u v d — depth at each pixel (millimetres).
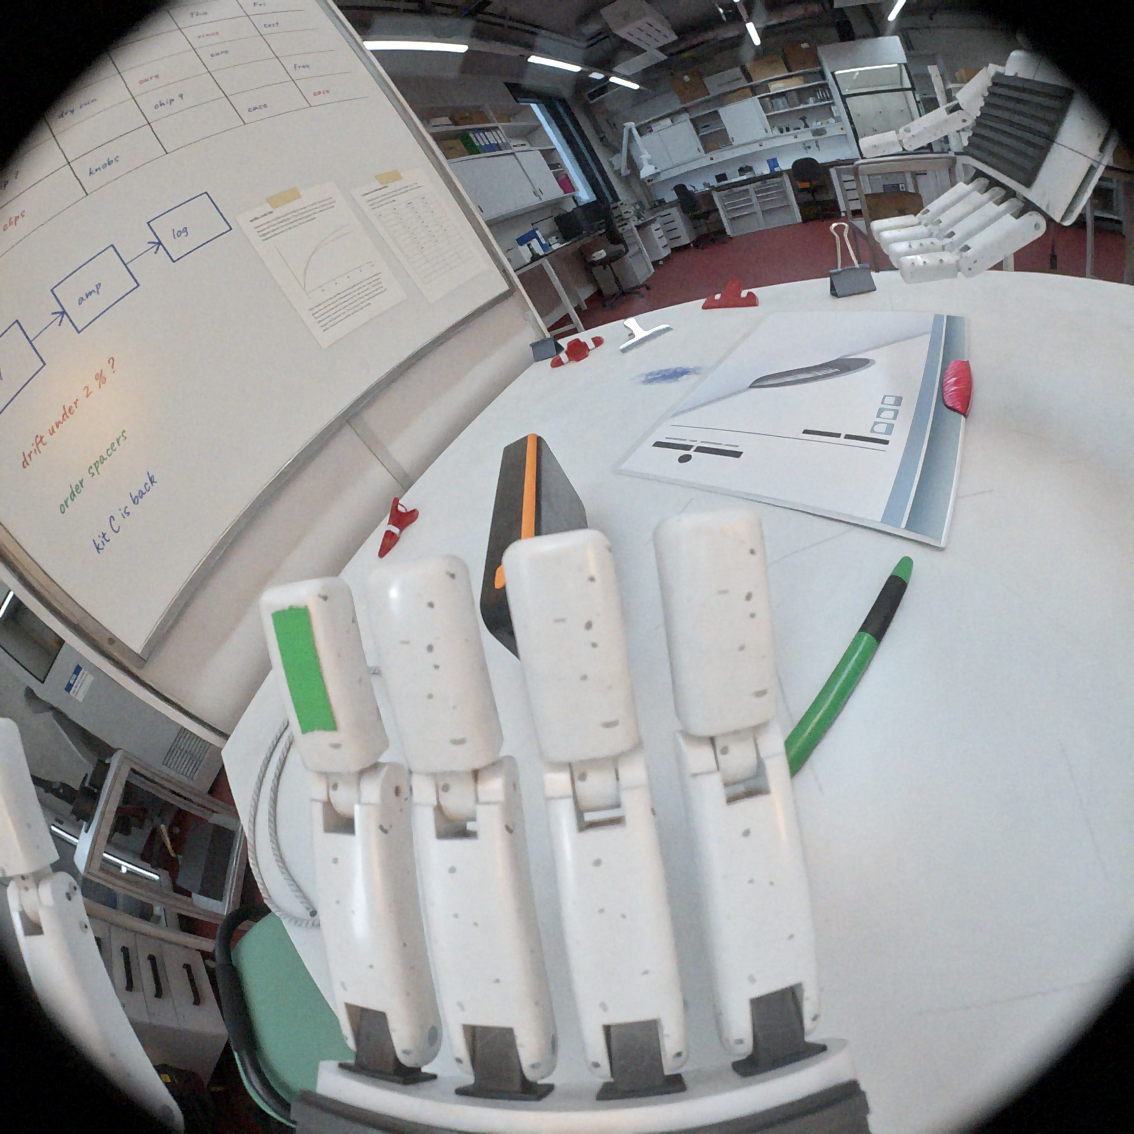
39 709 845
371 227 383
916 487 157
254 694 358
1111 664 62
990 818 69
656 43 2228
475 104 2539
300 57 197
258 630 364
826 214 3974
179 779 1401
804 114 3209
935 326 227
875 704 116
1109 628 68
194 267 235
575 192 3926
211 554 307
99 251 144
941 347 208
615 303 4227
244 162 227
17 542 140
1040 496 115
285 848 186
